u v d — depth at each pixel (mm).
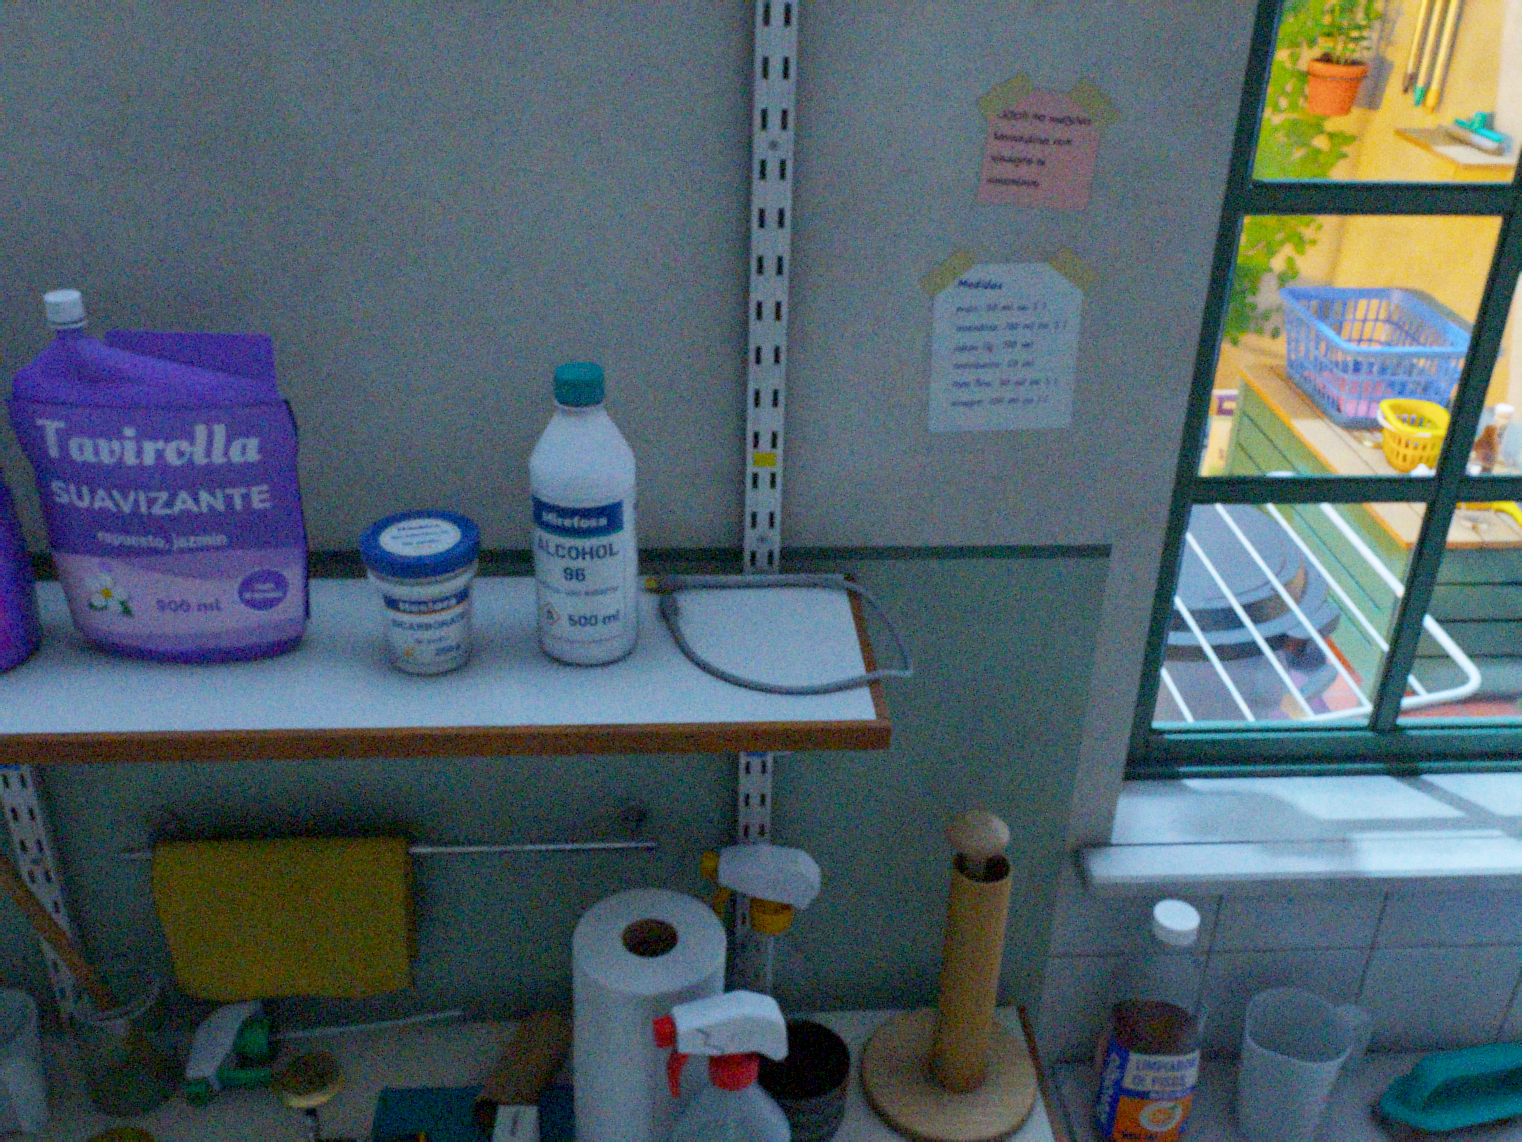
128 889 1241
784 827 1253
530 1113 1156
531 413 1060
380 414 1053
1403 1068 1410
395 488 1081
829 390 1066
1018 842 1276
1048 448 1099
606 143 973
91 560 959
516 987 1320
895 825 1259
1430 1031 1419
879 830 1261
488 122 962
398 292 1012
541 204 989
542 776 1212
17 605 964
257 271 999
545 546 961
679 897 1132
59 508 949
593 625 980
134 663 988
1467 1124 1319
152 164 961
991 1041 1289
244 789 1200
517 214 991
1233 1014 1392
